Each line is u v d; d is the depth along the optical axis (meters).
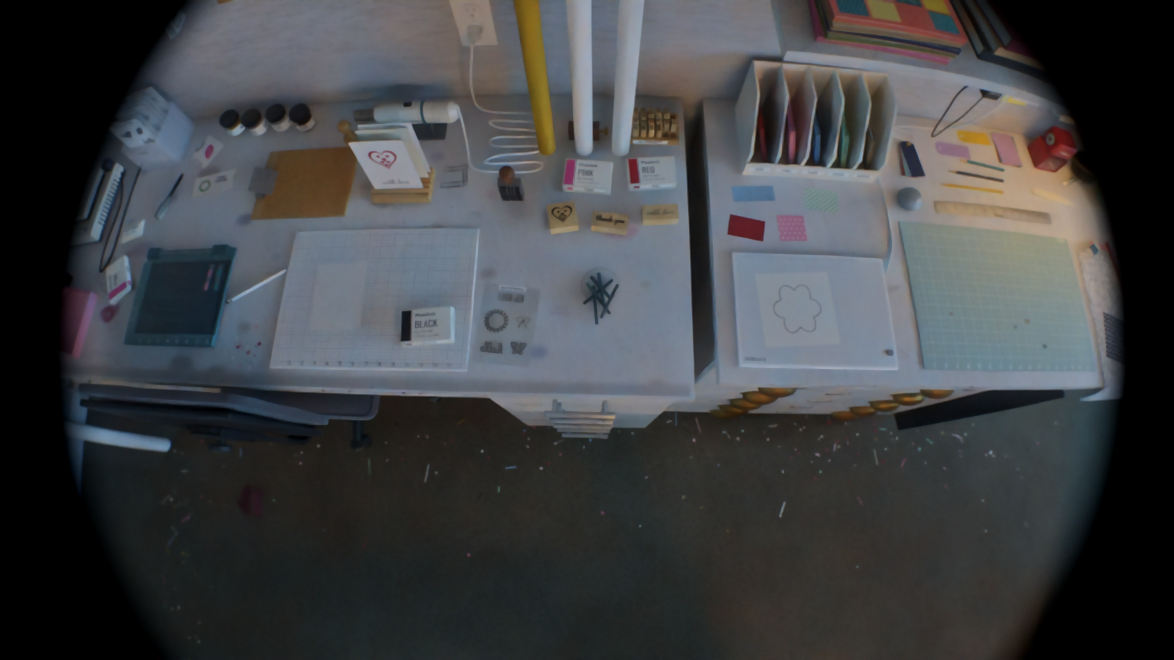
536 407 1.070
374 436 1.537
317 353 0.820
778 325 0.822
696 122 1.037
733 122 0.945
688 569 1.423
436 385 0.807
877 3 0.540
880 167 0.867
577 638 1.374
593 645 1.368
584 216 0.890
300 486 1.494
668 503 1.475
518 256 0.869
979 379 0.801
